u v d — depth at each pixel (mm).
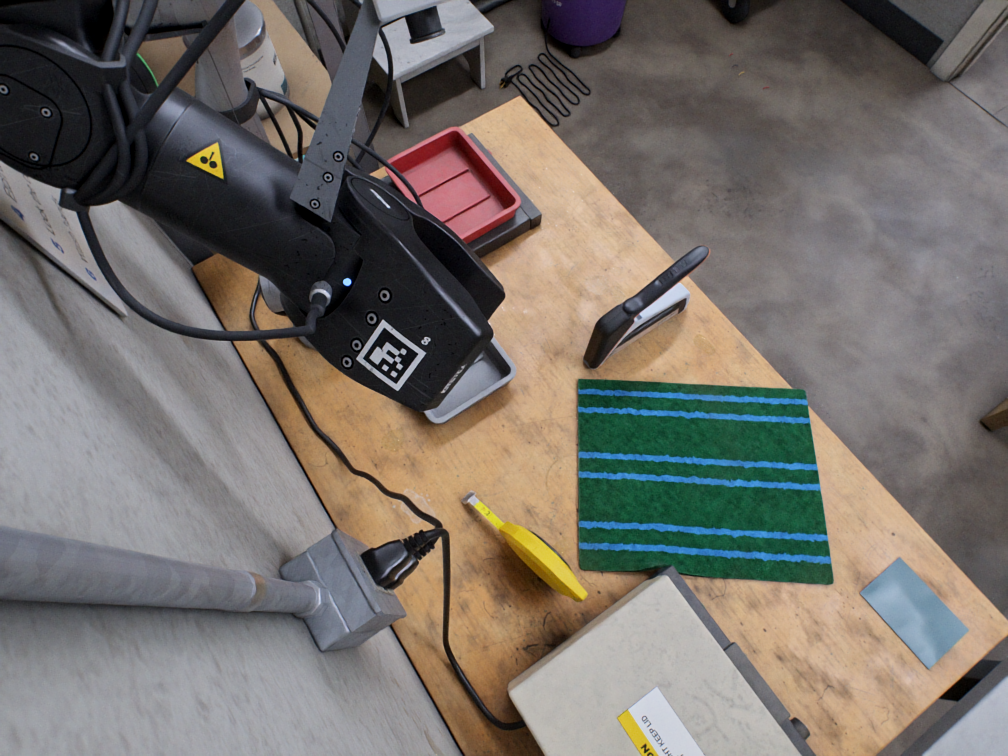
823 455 766
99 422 292
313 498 726
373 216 308
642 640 597
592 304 853
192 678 235
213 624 279
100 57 272
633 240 892
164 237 838
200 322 710
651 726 569
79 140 268
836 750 645
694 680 583
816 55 2253
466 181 897
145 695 201
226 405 578
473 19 1999
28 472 213
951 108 2146
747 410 786
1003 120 2121
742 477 753
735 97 2182
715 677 583
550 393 803
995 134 2098
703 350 823
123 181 276
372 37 258
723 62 2248
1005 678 669
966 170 2042
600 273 872
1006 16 1985
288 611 361
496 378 809
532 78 2233
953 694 778
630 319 721
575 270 874
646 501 743
